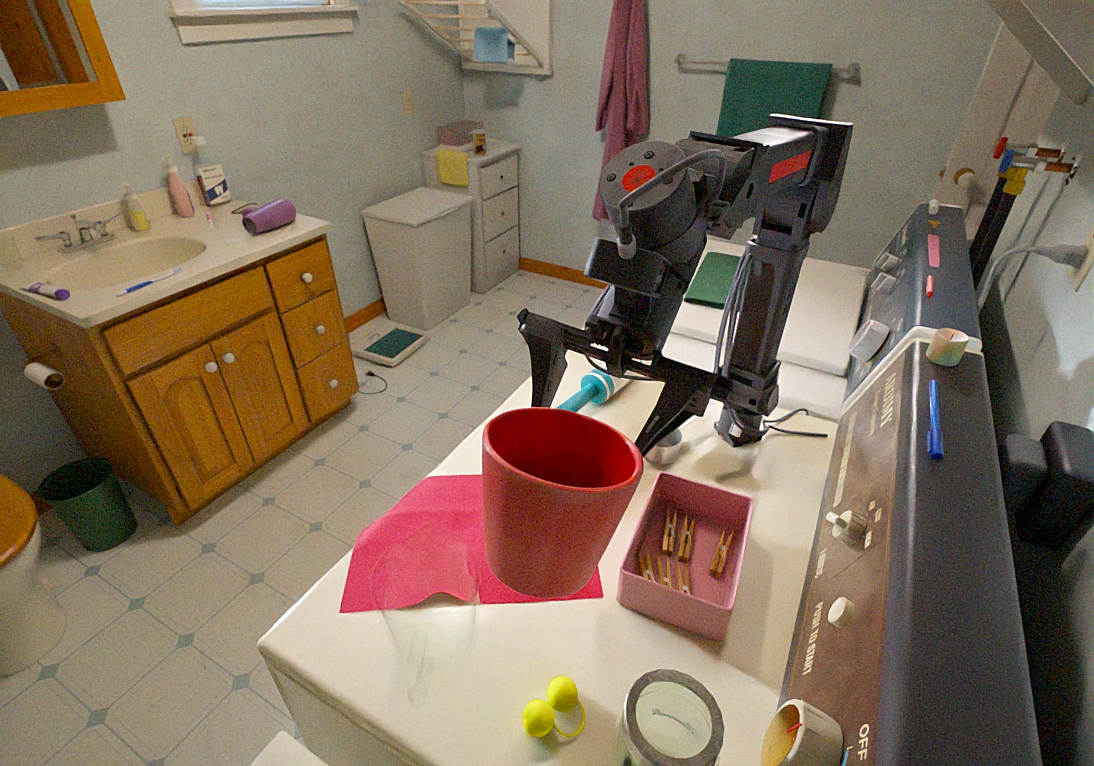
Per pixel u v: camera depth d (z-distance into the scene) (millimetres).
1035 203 1116
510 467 332
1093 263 769
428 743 524
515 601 644
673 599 596
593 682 570
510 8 2865
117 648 1550
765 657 593
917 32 2172
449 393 2530
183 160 2027
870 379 883
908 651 416
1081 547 585
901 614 444
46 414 1878
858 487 664
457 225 2902
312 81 2383
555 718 542
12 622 1442
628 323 417
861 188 2515
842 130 592
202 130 2055
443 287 2970
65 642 1563
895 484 580
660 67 2671
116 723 1393
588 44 2778
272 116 2273
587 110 2940
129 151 1873
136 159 1897
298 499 2003
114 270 1791
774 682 572
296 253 1897
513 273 3578
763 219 676
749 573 678
